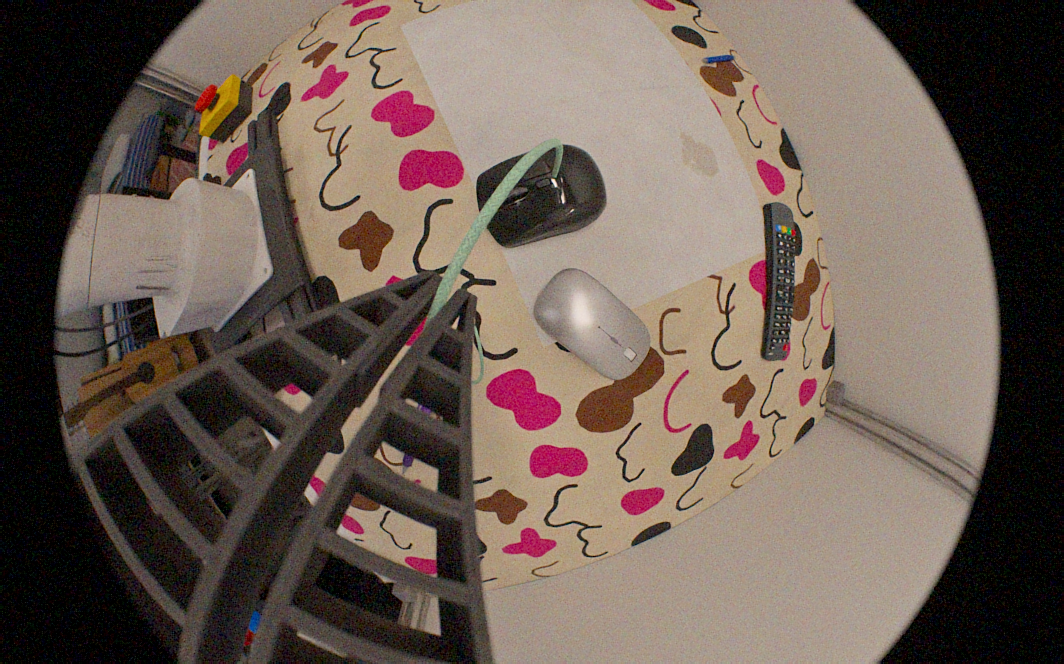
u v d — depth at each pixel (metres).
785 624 0.095
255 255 0.167
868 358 0.199
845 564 0.096
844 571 0.090
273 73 0.147
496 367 0.243
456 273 0.053
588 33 0.175
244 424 0.966
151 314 0.364
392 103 0.187
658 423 0.264
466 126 0.199
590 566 0.300
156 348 0.526
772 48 0.118
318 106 0.176
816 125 0.146
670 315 0.242
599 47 0.181
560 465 0.267
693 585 0.207
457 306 0.057
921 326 0.094
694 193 0.219
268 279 0.178
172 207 0.074
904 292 0.115
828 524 0.154
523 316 0.236
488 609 0.275
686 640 0.147
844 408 0.244
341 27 0.145
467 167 0.207
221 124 0.132
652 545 0.290
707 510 0.296
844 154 0.131
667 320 0.243
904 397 0.130
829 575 0.103
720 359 0.254
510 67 0.186
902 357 0.133
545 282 0.231
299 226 0.205
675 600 0.201
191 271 0.103
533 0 0.159
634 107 0.199
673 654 0.138
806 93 0.126
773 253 0.220
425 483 0.265
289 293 0.185
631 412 0.259
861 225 0.156
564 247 0.226
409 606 0.278
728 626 0.136
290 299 0.191
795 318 0.252
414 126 0.195
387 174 0.203
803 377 0.270
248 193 0.155
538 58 0.184
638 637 0.176
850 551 0.102
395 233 0.215
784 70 0.130
